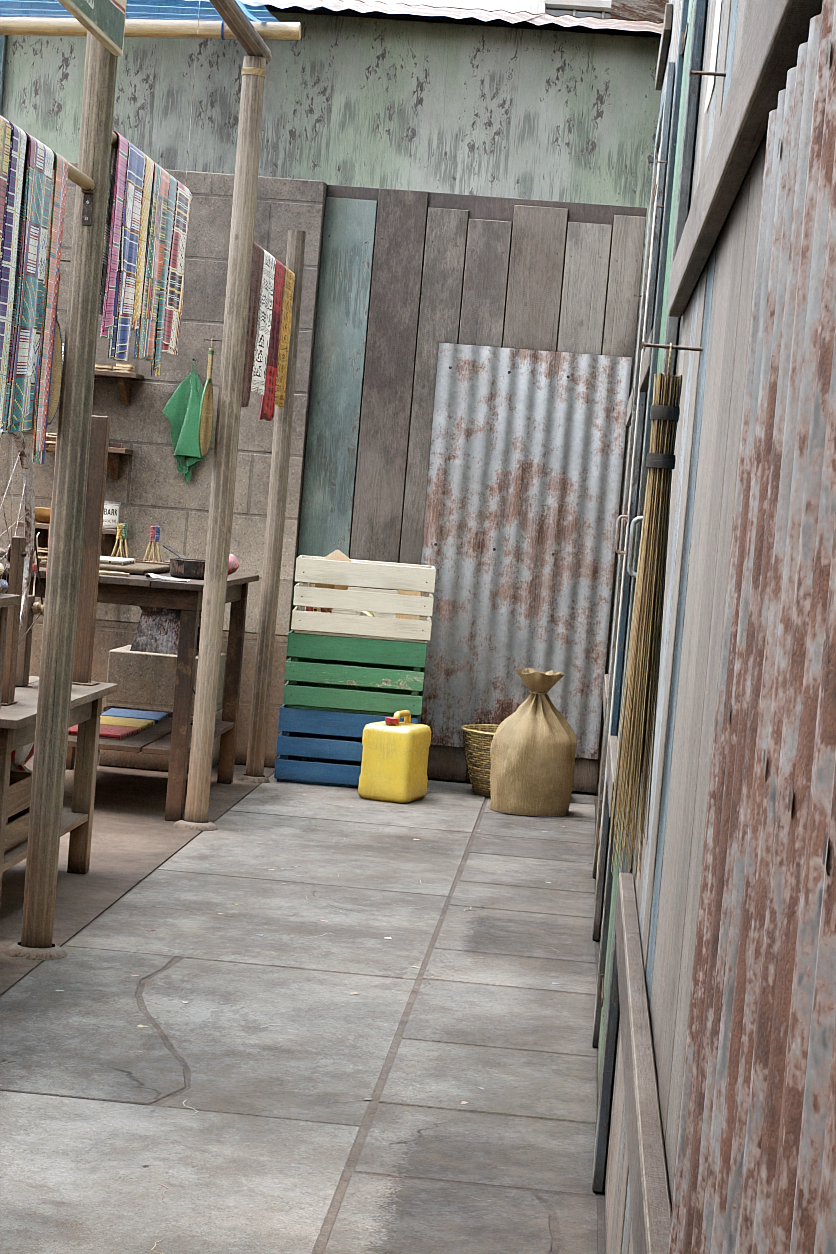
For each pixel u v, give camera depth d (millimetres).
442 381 8925
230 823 7441
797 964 907
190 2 11207
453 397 8924
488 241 8895
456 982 5278
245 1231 3390
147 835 7047
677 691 2628
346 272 8940
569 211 8882
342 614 8530
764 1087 1044
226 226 8913
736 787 1336
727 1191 1194
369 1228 3448
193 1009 4789
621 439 8879
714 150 2241
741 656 1402
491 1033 4789
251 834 7243
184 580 7384
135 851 6729
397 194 8911
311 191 8884
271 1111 4056
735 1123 1131
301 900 6156
